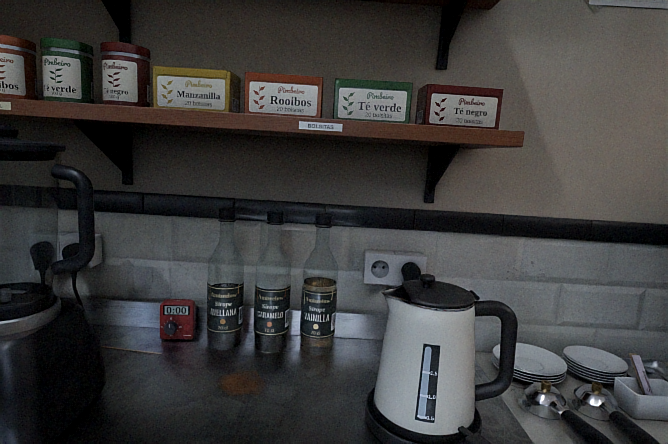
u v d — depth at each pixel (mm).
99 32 871
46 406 548
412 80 892
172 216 937
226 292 837
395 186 928
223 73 691
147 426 619
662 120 911
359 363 845
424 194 928
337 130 676
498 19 874
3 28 868
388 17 872
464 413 602
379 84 697
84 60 748
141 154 911
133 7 864
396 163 920
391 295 623
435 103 703
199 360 818
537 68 891
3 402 510
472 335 608
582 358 923
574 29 879
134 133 904
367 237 946
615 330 990
